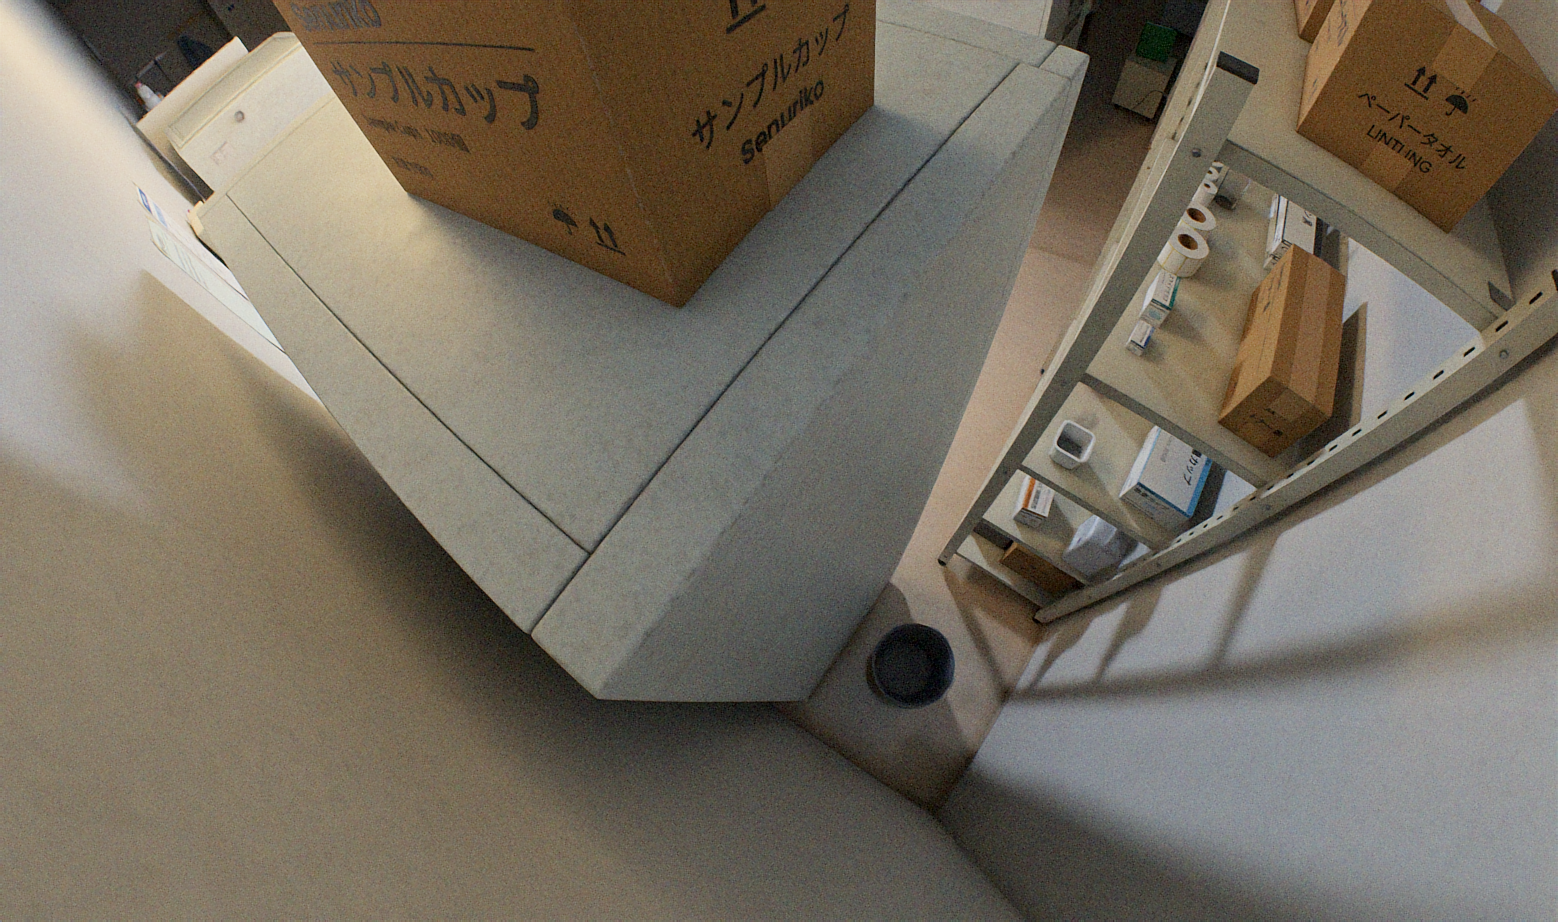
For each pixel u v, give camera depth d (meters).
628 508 0.244
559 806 0.269
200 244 0.836
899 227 0.296
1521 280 0.334
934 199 0.304
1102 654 1.198
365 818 0.152
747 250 0.298
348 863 0.127
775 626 0.455
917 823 1.188
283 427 0.461
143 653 0.120
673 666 0.268
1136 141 2.923
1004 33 0.391
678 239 0.253
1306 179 0.409
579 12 0.144
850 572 0.715
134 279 0.357
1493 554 0.298
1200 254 0.874
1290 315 0.696
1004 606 1.906
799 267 0.290
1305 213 0.866
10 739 0.056
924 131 0.333
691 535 0.233
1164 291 0.841
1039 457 1.201
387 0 0.173
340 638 0.248
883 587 1.858
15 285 0.159
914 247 0.289
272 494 0.319
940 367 0.476
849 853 0.568
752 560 0.287
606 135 0.189
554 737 0.356
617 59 0.168
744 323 0.277
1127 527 1.114
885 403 0.360
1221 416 0.783
